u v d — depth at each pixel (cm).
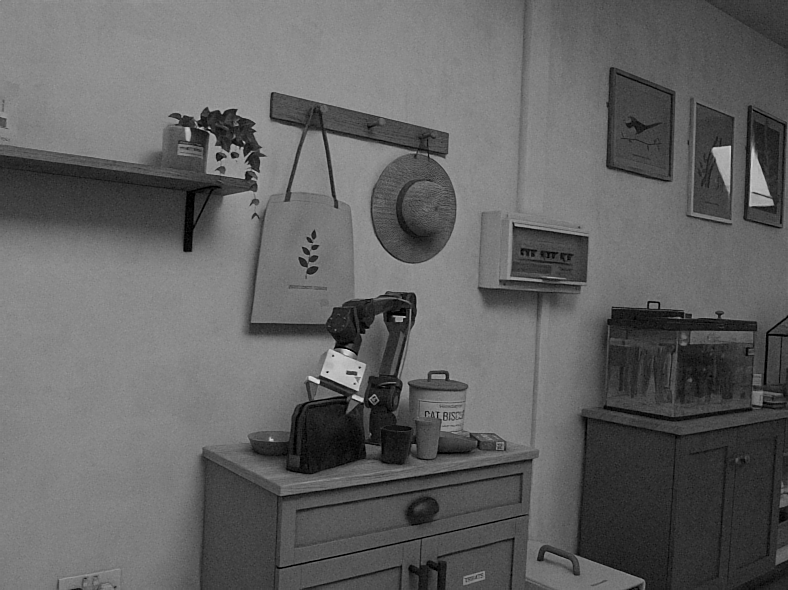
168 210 178.7
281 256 192.3
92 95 166.5
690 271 328.8
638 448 258.8
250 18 190.8
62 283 163.8
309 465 161.9
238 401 191.9
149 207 175.8
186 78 180.5
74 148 164.5
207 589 181.3
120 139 170.9
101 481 170.2
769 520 293.3
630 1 295.6
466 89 239.6
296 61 199.8
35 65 158.6
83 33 164.8
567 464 277.5
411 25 224.5
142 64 173.5
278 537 154.1
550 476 271.5
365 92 214.5
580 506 283.4
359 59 212.8
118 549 173.0
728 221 345.3
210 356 186.7
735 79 351.5
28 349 159.6
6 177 155.8
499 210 238.6
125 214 172.2
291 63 198.8
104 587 167.8
